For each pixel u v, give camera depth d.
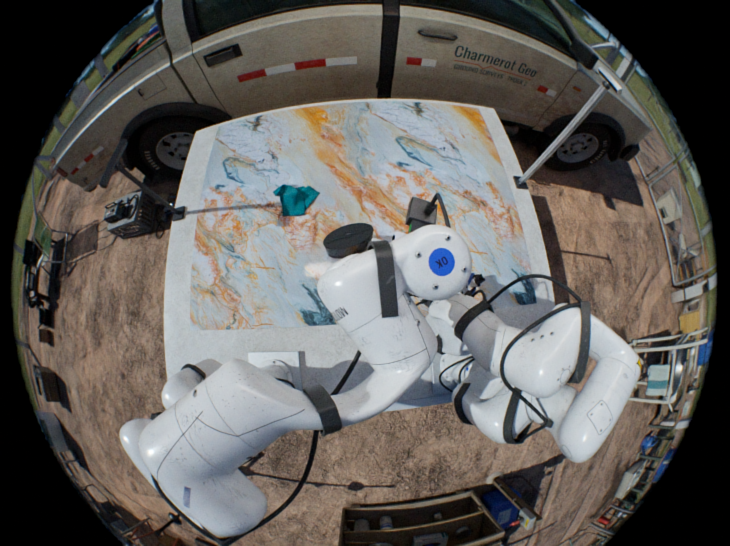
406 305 0.246
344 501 1.347
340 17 0.654
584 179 1.821
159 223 1.681
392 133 0.952
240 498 0.160
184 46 0.581
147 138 1.084
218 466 0.158
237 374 0.188
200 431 0.157
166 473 0.131
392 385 0.231
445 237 0.233
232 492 0.159
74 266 1.629
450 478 1.380
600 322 0.249
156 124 1.016
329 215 0.882
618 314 1.580
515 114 1.227
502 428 0.361
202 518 0.128
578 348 0.254
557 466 1.351
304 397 0.219
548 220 1.716
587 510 1.161
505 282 0.845
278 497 1.339
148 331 1.535
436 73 0.998
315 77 1.013
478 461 1.400
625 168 1.926
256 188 0.903
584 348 0.247
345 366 0.797
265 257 0.854
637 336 1.536
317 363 0.798
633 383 0.188
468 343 0.415
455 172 0.921
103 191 1.794
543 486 1.319
